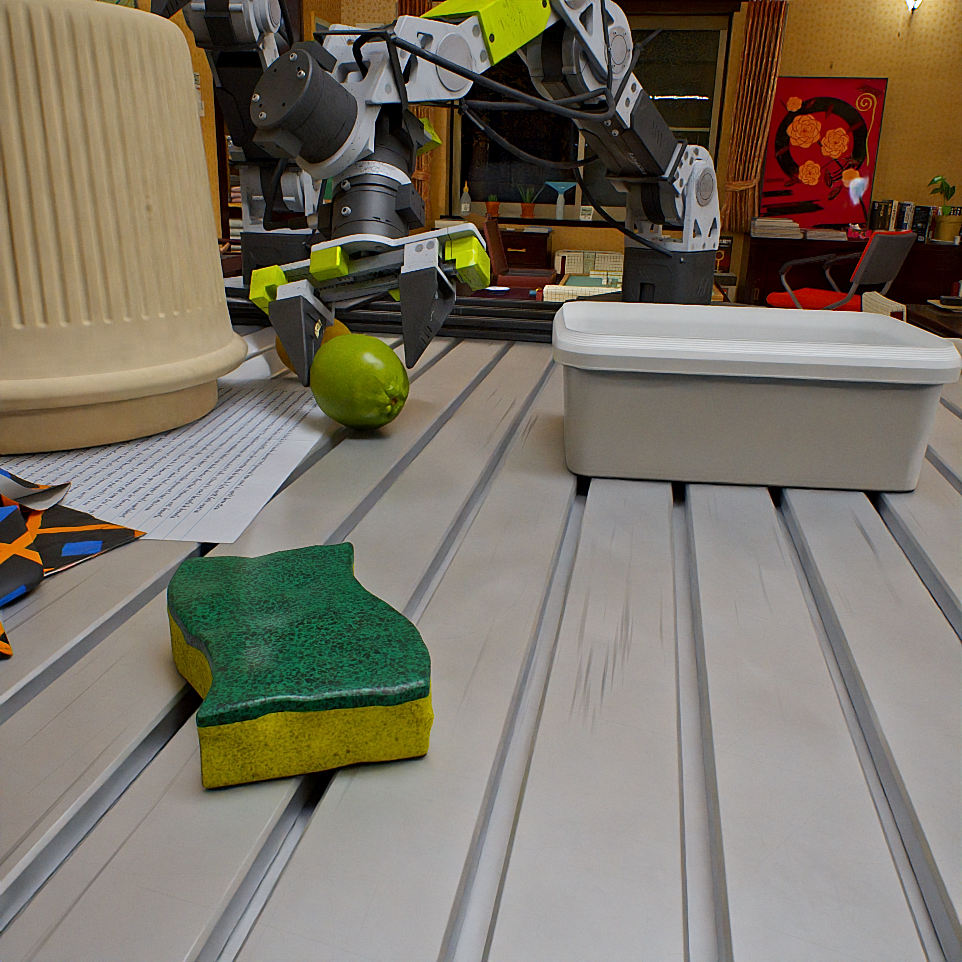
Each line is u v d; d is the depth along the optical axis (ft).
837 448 1.691
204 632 0.961
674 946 0.691
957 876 0.770
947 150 17.047
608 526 1.513
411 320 1.943
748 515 1.582
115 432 1.841
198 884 0.737
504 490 1.669
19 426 1.745
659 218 3.110
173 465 1.748
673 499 1.769
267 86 2.005
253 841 0.786
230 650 0.919
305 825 0.865
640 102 2.736
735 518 1.566
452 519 1.524
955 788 0.882
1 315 1.651
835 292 16.233
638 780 0.880
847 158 17.225
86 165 1.677
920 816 0.842
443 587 1.274
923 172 17.227
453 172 19.063
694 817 0.892
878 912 0.730
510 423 2.115
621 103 2.689
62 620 1.151
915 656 1.127
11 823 0.798
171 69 1.815
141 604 1.248
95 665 1.051
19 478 1.576
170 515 1.501
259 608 1.017
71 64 1.631
